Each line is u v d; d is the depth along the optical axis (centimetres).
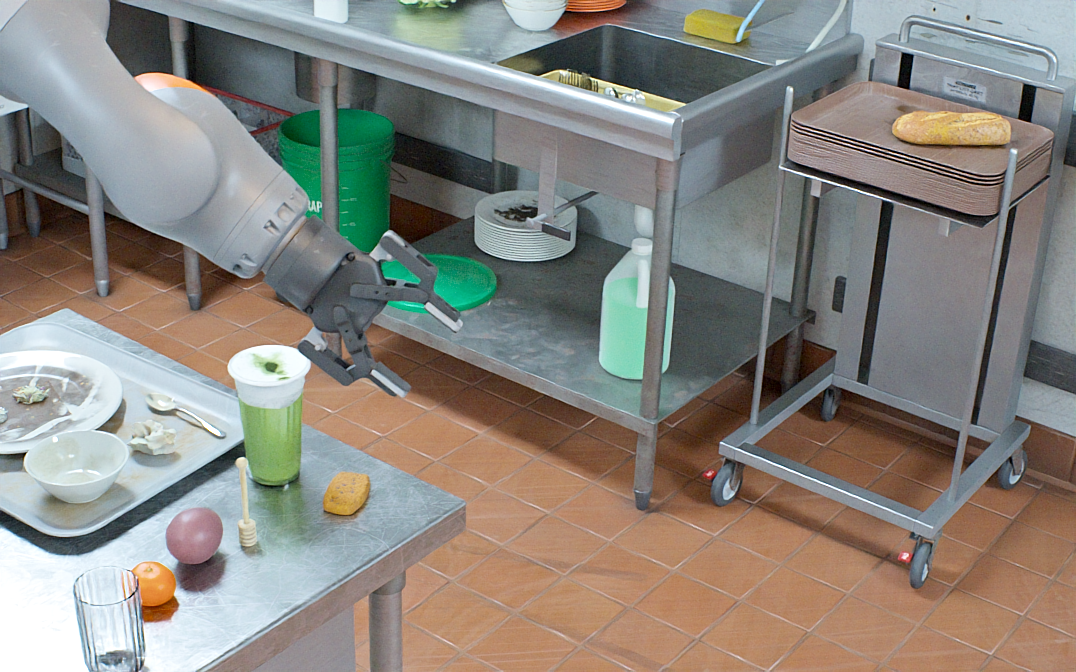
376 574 175.5
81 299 428.1
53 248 456.9
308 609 167.4
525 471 359.6
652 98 341.7
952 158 301.2
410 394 388.7
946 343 349.8
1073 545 339.0
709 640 307.1
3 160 454.4
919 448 373.9
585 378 350.3
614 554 332.0
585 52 365.7
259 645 162.5
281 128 409.0
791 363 386.7
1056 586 325.3
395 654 192.9
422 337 369.0
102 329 220.2
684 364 357.6
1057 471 360.2
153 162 130.9
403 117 453.4
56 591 166.4
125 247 458.9
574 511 345.9
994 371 344.5
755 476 360.8
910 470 365.0
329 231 140.7
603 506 348.0
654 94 368.0
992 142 307.1
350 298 141.7
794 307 380.2
